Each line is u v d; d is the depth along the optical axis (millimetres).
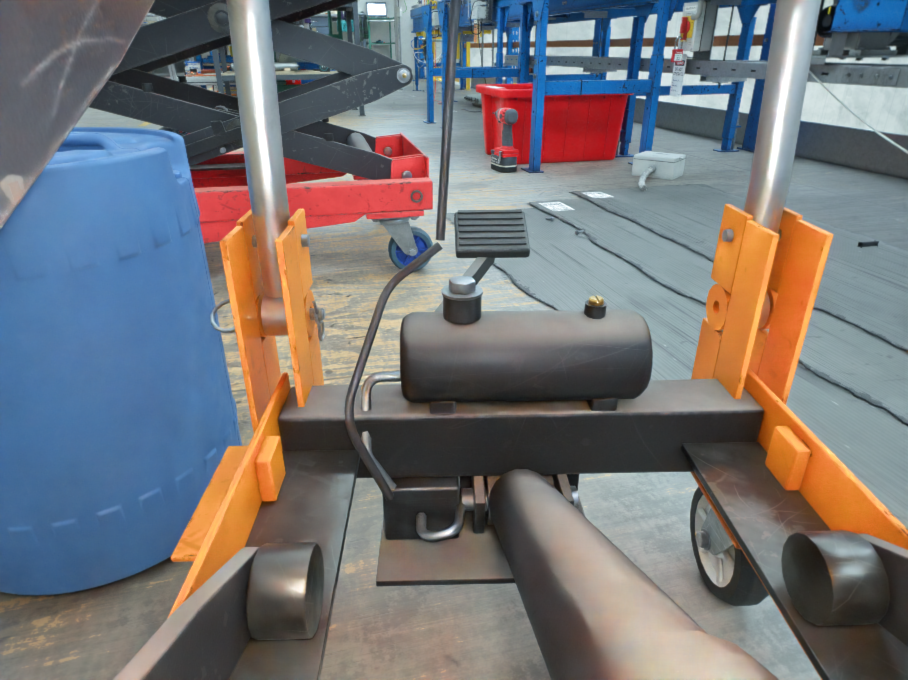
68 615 531
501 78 4015
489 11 4187
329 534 376
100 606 539
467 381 422
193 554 401
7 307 428
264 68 406
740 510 394
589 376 423
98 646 503
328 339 1032
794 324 446
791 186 2140
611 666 154
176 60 1427
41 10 121
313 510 396
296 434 449
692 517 578
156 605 540
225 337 1041
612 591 200
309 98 1170
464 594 549
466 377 421
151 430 525
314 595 305
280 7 1096
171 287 515
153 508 547
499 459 464
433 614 530
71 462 491
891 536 328
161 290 505
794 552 322
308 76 4237
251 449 388
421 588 556
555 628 206
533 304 1169
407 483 467
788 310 453
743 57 2673
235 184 1626
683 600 542
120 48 152
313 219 1217
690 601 541
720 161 2613
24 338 440
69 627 520
